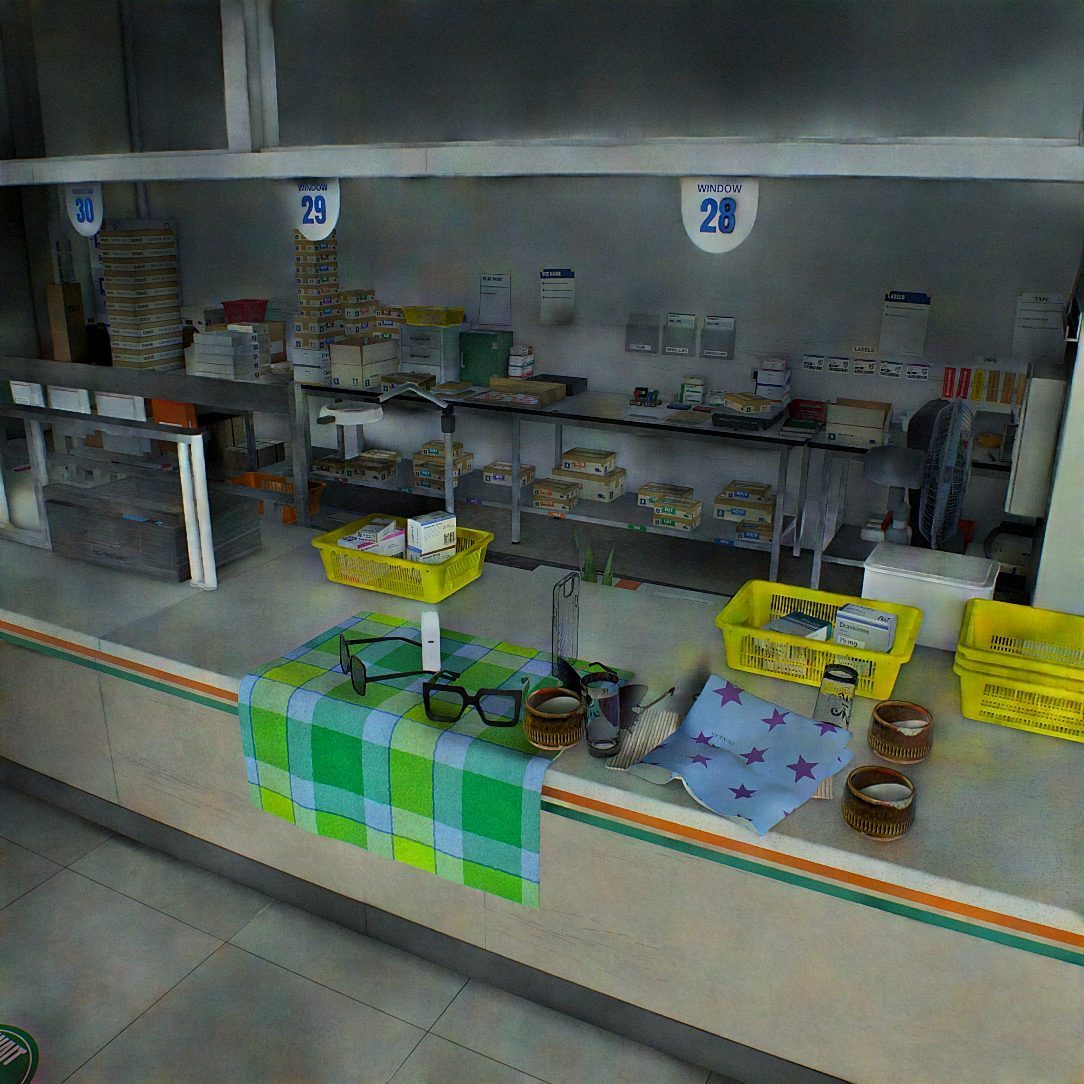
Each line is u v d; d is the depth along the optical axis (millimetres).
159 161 2647
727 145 1966
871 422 4266
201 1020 2154
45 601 1885
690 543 5324
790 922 1858
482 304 5650
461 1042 2116
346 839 1553
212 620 1813
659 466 5449
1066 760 1378
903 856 1171
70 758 2816
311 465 5790
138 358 5809
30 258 6241
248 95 2485
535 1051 2096
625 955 2069
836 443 4342
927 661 1685
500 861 1413
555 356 5543
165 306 5907
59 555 2133
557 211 5287
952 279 4503
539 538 5371
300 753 1533
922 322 4616
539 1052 2093
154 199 6557
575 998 2166
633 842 1972
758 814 1232
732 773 1327
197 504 1899
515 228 5427
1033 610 1589
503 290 5569
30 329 7415
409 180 5639
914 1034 1805
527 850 1383
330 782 1529
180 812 2642
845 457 4349
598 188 5147
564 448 5686
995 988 1703
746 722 1426
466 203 5518
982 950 1694
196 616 1830
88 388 2605
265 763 1593
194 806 2604
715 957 1963
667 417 4825
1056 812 1256
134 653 1695
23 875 2608
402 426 6160
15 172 2918
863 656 1516
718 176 2063
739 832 1240
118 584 1976
